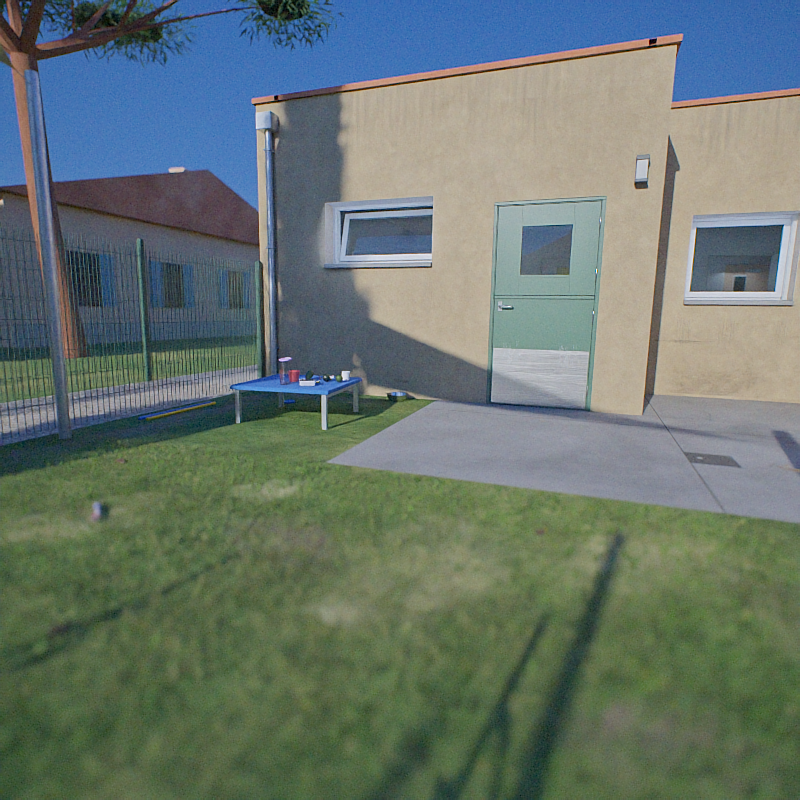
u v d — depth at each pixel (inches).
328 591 69.96
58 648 58.27
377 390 237.09
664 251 243.67
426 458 136.36
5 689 51.22
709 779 42.36
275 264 245.84
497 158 204.12
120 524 91.88
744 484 119.08
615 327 198.34
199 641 59.87
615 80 186.23
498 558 81.28
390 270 226.37
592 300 200.55
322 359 244.63
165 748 45.24
